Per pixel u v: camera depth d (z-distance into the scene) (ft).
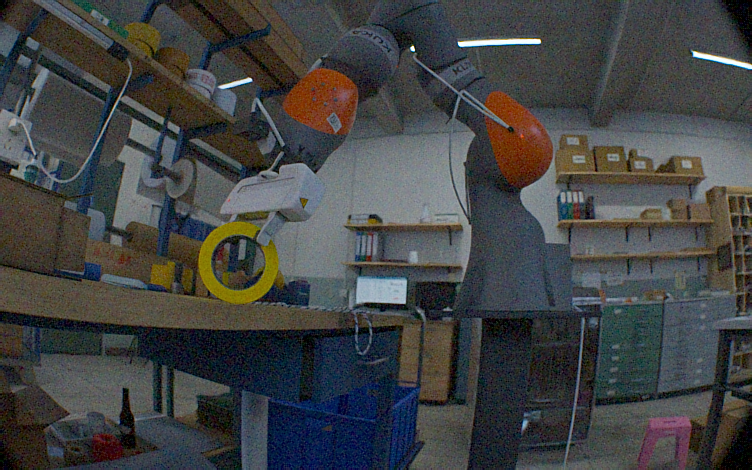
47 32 1.552
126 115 3.015
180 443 3.786
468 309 2.400
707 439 2.234
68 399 5.327
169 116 2.751
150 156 3.630
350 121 2.130
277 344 2.181
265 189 1.852
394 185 14.256
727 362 2.353
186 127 3.182
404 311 13.133
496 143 2.518
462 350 10.320
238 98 13.914
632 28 6.730
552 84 11.255
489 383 2.354
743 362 6.988
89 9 1.600
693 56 7.456
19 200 0.707
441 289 11.622
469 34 9.582
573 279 11.369
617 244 11.016
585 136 11.316
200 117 2.996
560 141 11.886
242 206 1.885
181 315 1.063
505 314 2.085
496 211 2.573
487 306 2.300
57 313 0.649
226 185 3.162
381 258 13.499
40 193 0.781
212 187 2.957
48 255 0.812
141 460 3.028
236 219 1.923
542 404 5.994
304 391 2.134
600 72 9.708
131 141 3.321
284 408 3.982
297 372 2.101
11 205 0.680
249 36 3.263
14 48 1.434
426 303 11.686
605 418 7.169
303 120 1.925
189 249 4.018
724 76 7.535
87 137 2.642
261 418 3.541
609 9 7.164
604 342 8.763
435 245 13.263
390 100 12.978
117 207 11.181
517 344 2.372
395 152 14.530
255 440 3.454
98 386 6.869
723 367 2.363
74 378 6.783
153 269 2.451
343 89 2.041
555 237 11.873
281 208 1.676
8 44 5.604
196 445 3.829
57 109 2.248
